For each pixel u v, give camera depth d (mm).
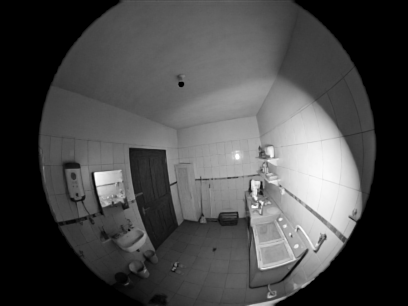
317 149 488
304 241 370
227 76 976
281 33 293
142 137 1653
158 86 986
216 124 2638
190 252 1244
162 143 2235
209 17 286
